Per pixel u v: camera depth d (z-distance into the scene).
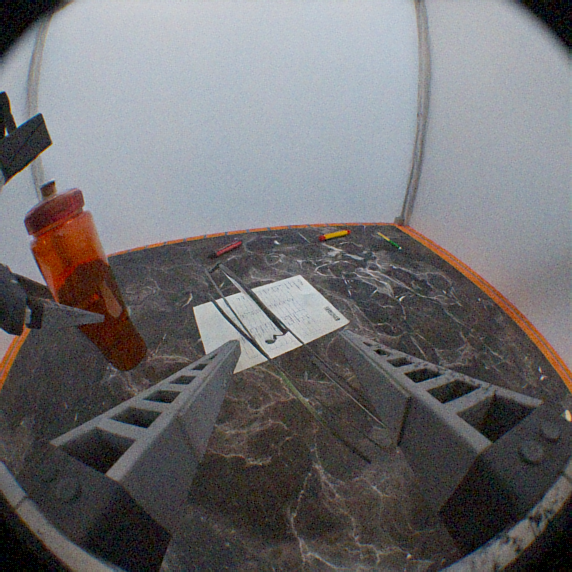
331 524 0.106
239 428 0.185
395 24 0.232
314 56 0.325
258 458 0.161
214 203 0.534
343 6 0.199
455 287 0.392
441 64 0.279
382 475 0.140
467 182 0.415
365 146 0.523
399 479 0.133
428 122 0.459
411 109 0.453
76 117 0.233
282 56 0.315
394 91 0.410
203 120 0.387
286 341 0.281
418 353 0.259
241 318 0.314
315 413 0.076
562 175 0.130
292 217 0.621
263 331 0.295
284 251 0.492
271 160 0.501
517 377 0.193
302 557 0.079
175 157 0.425
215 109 0.378
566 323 0.181
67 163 0.298
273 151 0.486
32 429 0.098
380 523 0.100
